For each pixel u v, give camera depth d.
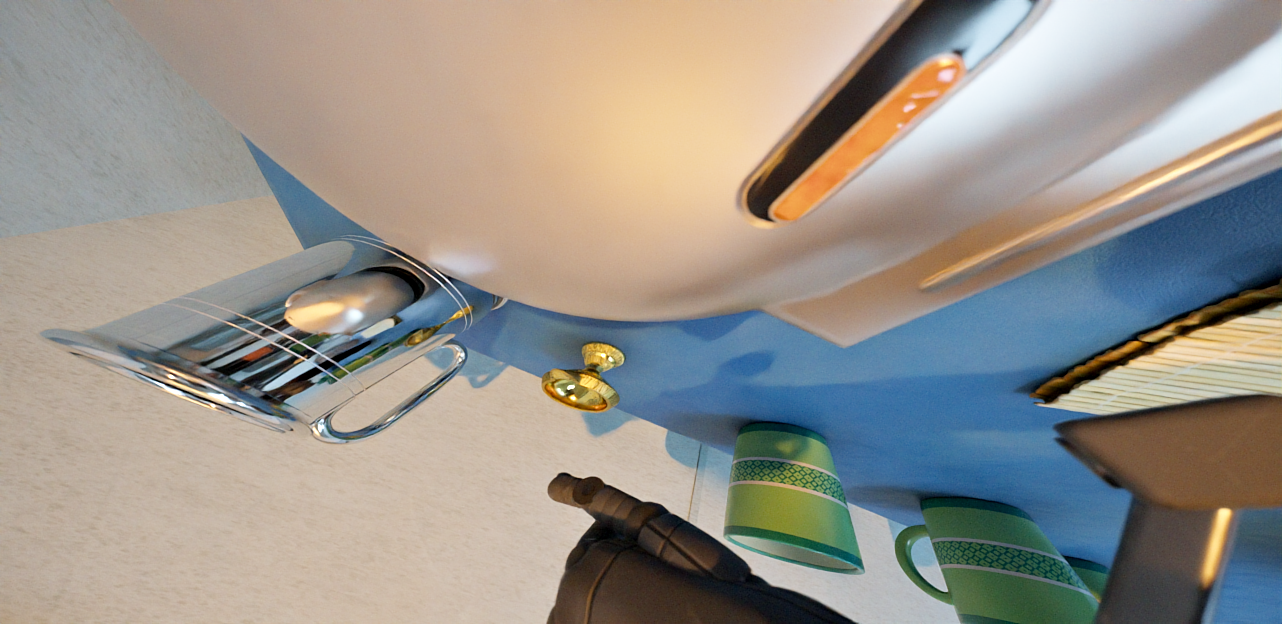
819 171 0.051
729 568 0.082
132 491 0.248
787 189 0.056
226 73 0.067
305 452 0.305
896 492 0.318
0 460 0.235
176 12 0.060
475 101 0.057
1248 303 0.113
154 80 0.351
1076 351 0.148
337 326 0.130
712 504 0.428
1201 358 0.128
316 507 0.281
